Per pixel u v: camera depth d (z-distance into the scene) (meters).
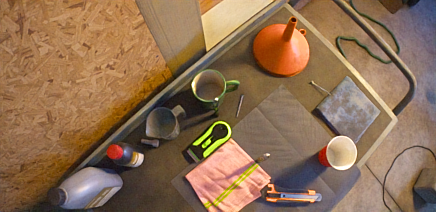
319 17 1.773
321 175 0.706
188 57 0.831
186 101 0.759
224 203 0.691
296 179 0.704
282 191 0.685
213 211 0.689
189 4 0.605
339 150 0.685
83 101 0.570
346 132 0.724
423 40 1.737
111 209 0.695
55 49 0.390
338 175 0.703
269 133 0.734
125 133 0.745
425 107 1.617
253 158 0.721
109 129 0.783
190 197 0.701
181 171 0.717
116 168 0.721
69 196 0.506
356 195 1.506
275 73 0.761
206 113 0.751
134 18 0.489
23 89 0.390
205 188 0.701
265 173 0.705
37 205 0.762
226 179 0.705
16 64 0.340
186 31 0.697
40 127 0.506
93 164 0.726
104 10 0.412
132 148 0.643
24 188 0.619
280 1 0.792
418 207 1.464
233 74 0.774
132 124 0.731
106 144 0.704
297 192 0.683
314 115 0.744
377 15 1.781
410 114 1.609
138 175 0.716
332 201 0.694
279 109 0.749
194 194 0.703
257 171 0.709
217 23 1.122
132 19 0.487
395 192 1.497
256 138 0.733
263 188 0.688
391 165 1.538
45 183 0.703
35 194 0.697
